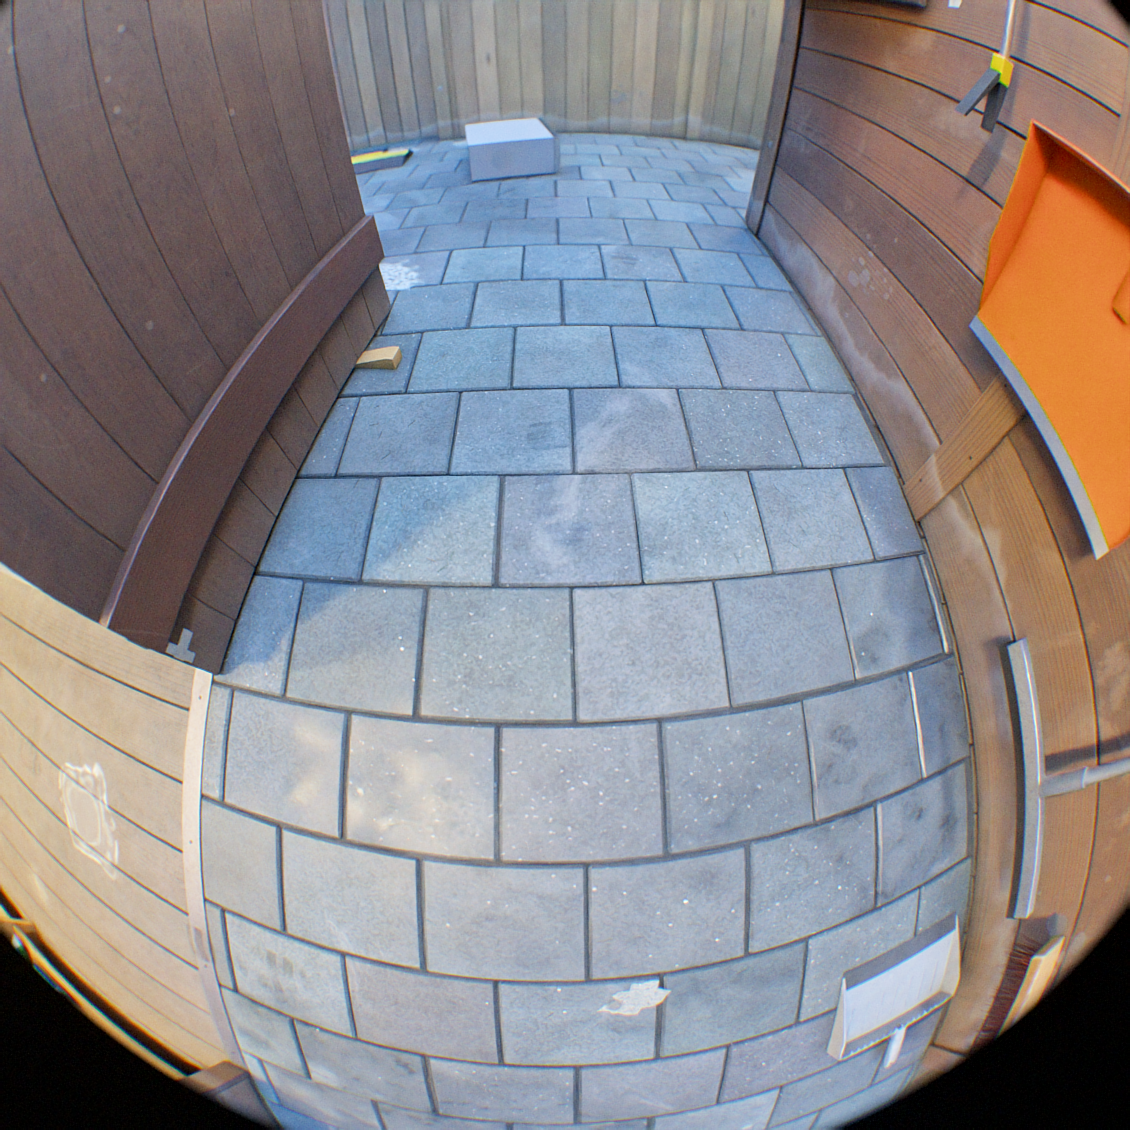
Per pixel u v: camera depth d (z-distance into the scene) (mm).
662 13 1419
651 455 771
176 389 437
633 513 709
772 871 379
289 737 492
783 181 1044
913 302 641
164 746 444
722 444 784
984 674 443
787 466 758
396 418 826
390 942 325
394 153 1810
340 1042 172
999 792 315
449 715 530
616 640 591
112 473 344
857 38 509
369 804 450
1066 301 256
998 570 456
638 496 724
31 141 113
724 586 631
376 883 381
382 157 1790
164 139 291
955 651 526
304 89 491
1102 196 141
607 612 615
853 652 555
